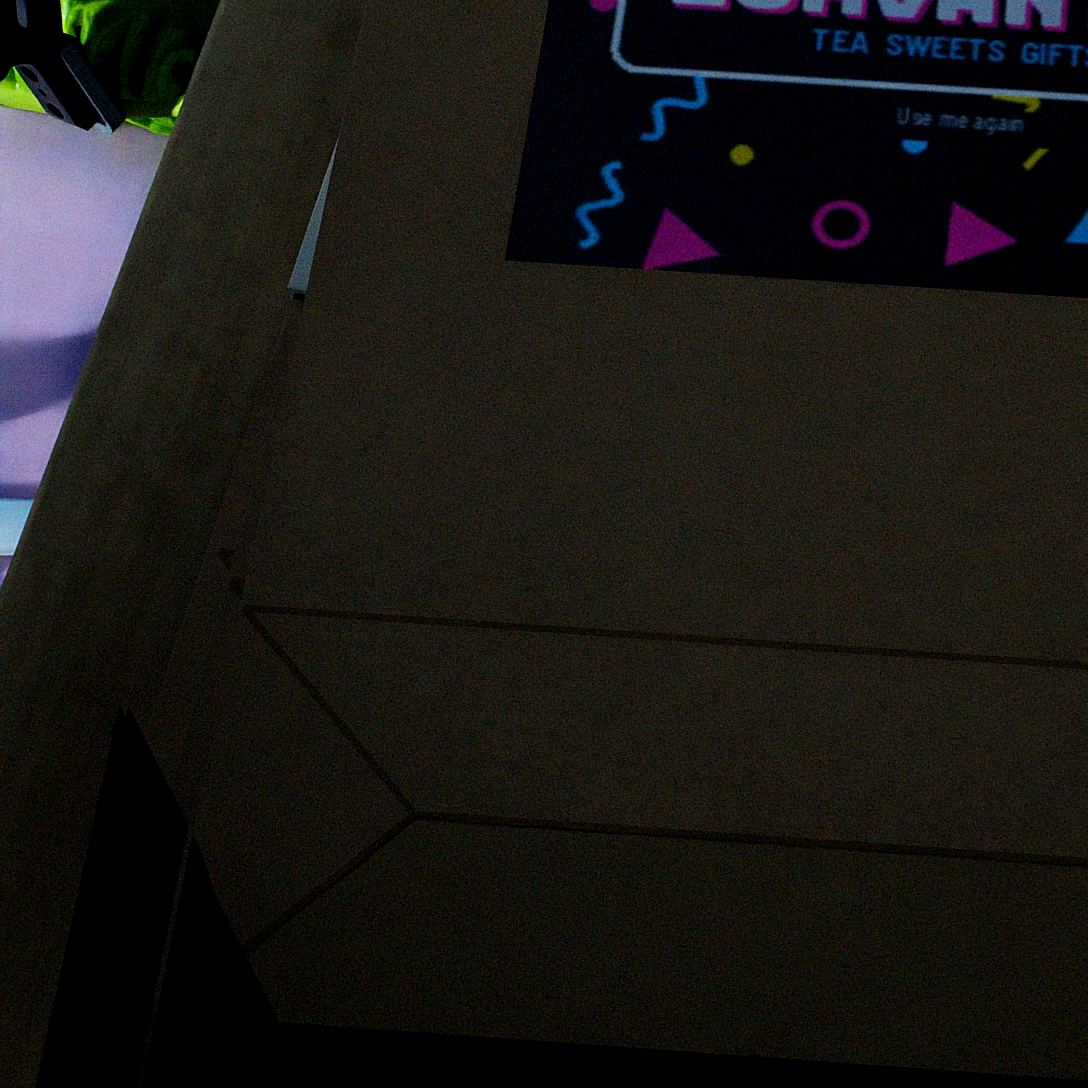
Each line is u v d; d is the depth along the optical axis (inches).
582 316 14.83
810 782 13.53
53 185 37.74
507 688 13.76
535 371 14.67
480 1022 13.00
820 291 14.92
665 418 14.54
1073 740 13.65
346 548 14.17
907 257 15.01
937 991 13.07
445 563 14.13
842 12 15.79
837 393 14.62
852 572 14.12
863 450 14.46
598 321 14.82
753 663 13.84
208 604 14.12
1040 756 13.61
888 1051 12.95
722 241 15.05
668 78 15.56
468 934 13.18
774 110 15.47
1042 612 14.02
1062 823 13.43
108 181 37.77
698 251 15.02
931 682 13.80
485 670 13.81
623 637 13.91
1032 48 15.68
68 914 13.93
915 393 14.62
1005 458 14.44
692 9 15.79
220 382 15.40
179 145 16.15
